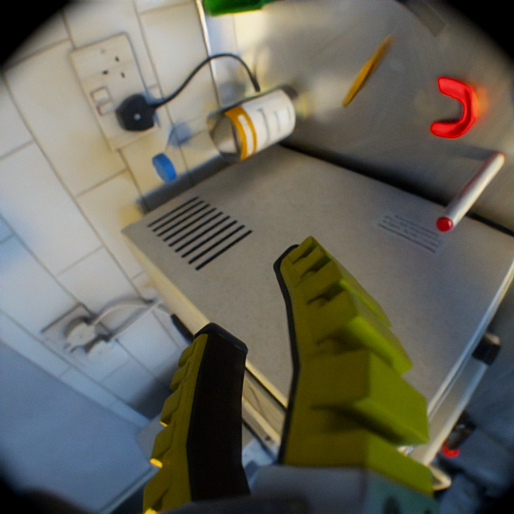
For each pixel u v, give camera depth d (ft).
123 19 1.119
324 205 1.275
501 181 0.978
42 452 2.063
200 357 0.348
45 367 1.729
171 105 1.492
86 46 1.070
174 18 1.258
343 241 1.111
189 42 1.372
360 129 1.315
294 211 1.276
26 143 1.127
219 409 0.301
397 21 0.906
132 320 2.059
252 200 1.376
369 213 1.199
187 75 1.461
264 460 2.692
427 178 1.210
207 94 1.596
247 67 1.542
